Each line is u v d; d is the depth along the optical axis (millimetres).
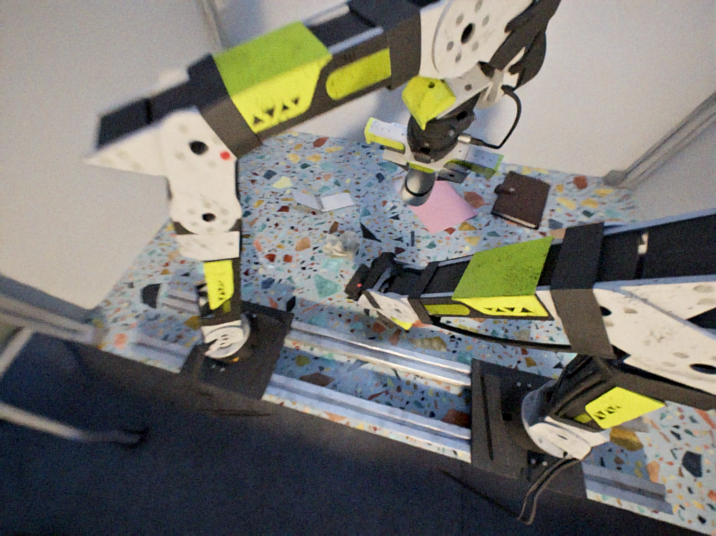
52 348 1344
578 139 790
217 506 1018
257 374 506
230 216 225
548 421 339
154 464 1088
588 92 690
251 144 181
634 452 475
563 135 792
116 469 1080
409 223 767
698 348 145
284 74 155
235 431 1149
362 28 171
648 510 433
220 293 313
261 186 854
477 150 322
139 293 651
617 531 974
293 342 584
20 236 473
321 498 1029
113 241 637
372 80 179
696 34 560
